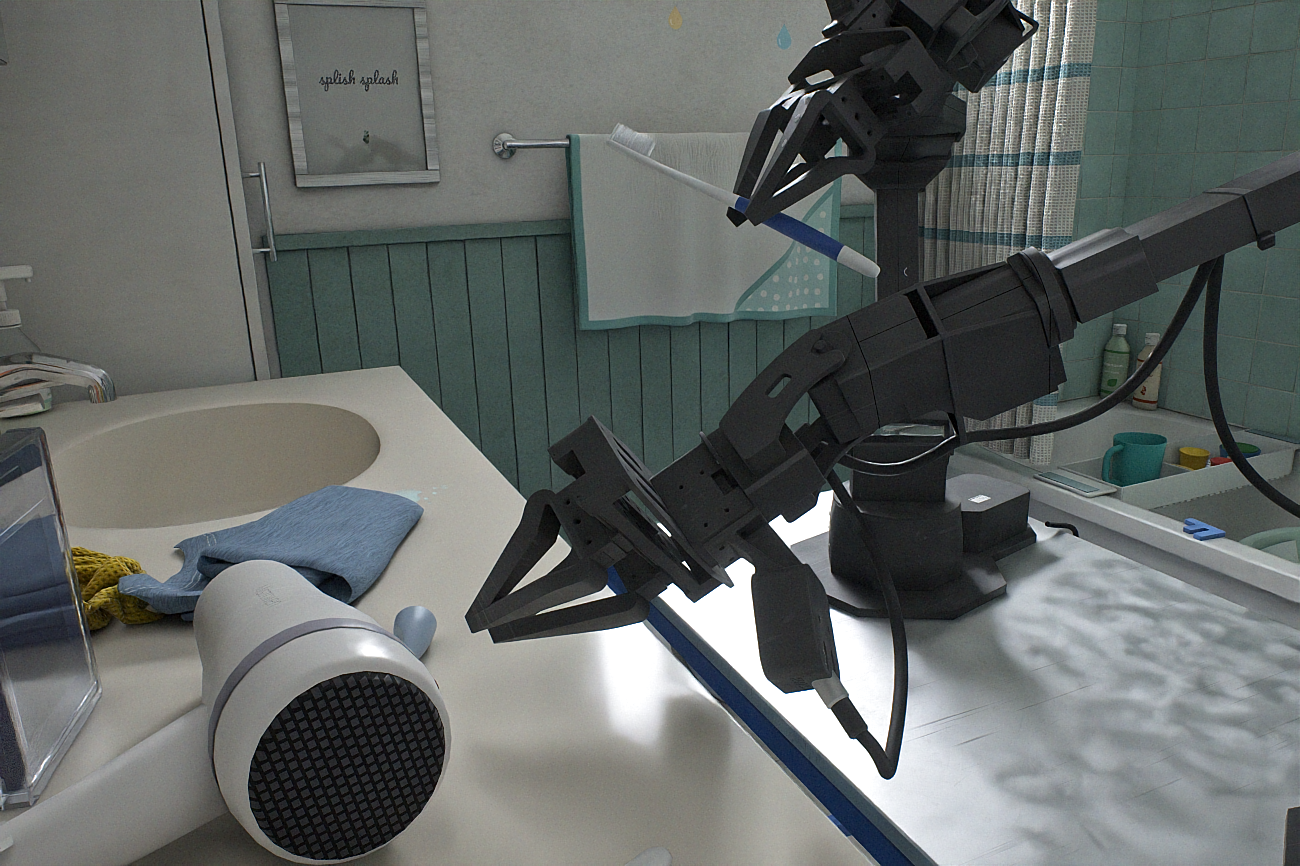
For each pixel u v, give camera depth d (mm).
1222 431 484
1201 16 2218
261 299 1676
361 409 1068
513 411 1924
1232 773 604
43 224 1142
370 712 331
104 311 1193
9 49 1085
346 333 1747
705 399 2106
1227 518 2256
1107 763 620
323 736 322
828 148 578
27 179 1124
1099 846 544
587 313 1841
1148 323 2481
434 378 1838
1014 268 414
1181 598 849
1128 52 2374
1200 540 1612
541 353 1917
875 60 538
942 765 625
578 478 384
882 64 482
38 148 1121
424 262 1775
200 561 592
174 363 1243
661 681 476
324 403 1110
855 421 439
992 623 816
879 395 424
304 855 325
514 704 459
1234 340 2263
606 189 1790
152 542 683
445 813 381
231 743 321
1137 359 2471
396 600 577
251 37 1568
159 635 540
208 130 1192
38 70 1102
